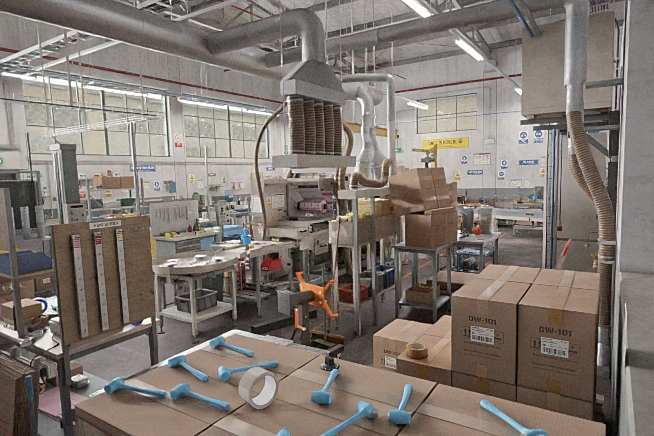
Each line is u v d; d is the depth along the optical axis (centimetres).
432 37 1278.8
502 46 1318.7
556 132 519.3
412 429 100.9
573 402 174.8
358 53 1415.9
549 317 176.4
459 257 749.6
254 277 630.0
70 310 250.5
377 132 868.3
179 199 1306.0
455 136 1442.7
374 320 510.4
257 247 578.2
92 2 324.2
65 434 255.5
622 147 281.3
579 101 327.5
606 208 306.8
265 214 632.8
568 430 98.7
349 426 102.9
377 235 518.7
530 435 92.7
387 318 535.0
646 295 197.5
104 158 1108.9
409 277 739.9
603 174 522.1
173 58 1272.5
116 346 471.2
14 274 269.0
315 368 134.3
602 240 309.4
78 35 527.2
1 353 266.5
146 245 290.4
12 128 932.6
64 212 607.2
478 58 817.3
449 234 524.9
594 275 226.5
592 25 351.2
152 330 298.2
